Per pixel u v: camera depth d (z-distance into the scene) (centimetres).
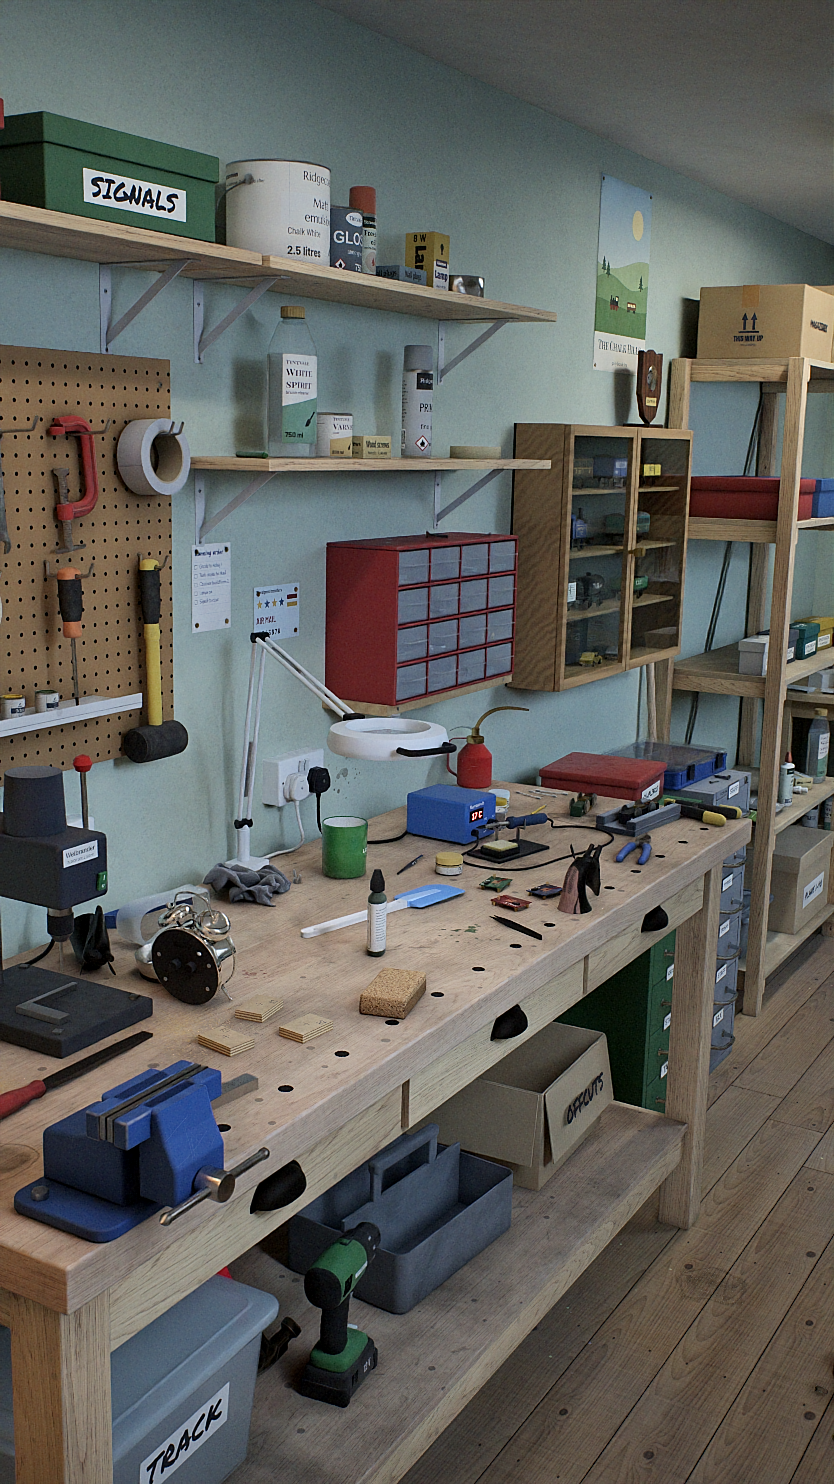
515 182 325.0
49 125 177.6
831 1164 344.7
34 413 207.2
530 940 225.5
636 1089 348.5
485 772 323.5
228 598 253.8
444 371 306.0
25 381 205.1
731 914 380.6
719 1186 333.2
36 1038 180.3
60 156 180.3
